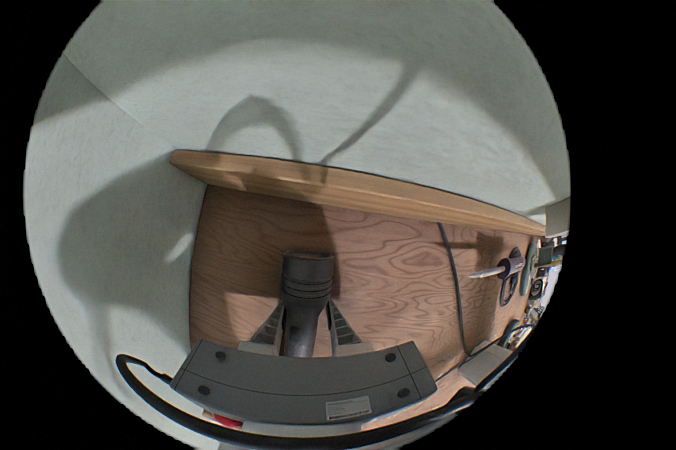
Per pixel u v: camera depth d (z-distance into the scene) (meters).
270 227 0.173
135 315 0.074
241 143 0.104
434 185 0.102
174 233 0.142
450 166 0.071
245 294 0.157
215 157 0.117
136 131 0.081
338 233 0.167
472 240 0.147
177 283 0.144
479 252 0.140
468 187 0.085
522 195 0.052
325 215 0.172
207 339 0.143
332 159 0.104
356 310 0.146
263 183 0.130
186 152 0.121
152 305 0.099
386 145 0.074
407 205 0.113
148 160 0.100
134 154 0.085
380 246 0.160
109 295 0.053
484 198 0.091
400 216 0.161
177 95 0.058
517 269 0.068
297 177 0.109
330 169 0.109
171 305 0.127
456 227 0.155
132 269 0.084
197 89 0.055
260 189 0.156
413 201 0.101
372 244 0.161
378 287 0.150
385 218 0.166
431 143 0.060
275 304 0.154
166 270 0.128
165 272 0.126
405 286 0.147
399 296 0.145
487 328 0.091
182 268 0.155
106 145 0.057
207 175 0.139
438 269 0.146
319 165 0.111
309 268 0.119
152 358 0.069
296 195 0.152
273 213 0.176
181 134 0.099
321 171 0.109
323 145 0.089
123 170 0.077
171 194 0.134
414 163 0.082
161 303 0.113
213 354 0.057
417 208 0.115
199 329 0.147
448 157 0.065
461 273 0.139
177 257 0.147
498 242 0.136
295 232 0.170
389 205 0.124
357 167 0.107
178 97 0.059
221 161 0.116
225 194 0.184
